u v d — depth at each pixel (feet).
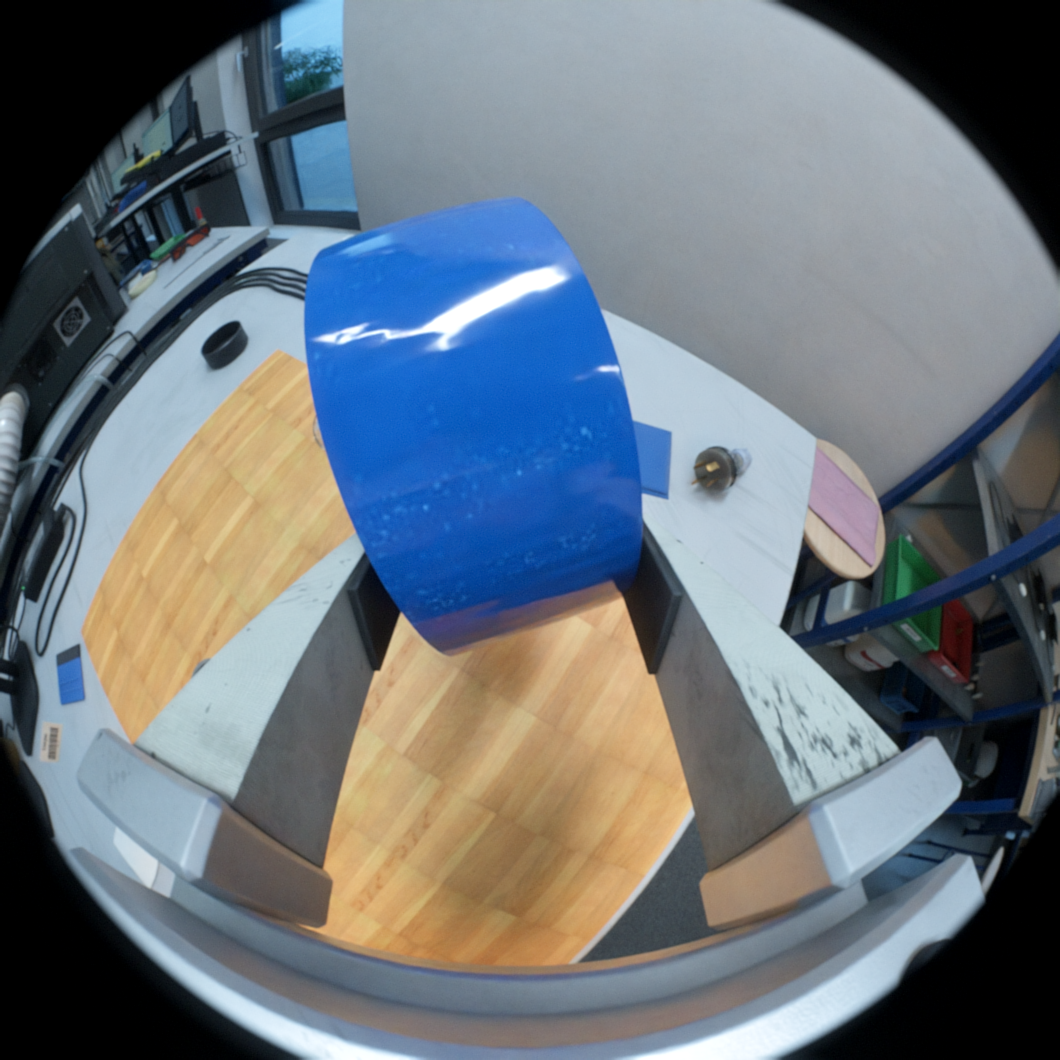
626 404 0.196
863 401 2.136
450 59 1.153
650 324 2.872
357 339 0.166
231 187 2.950
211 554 0.859
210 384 1.113
